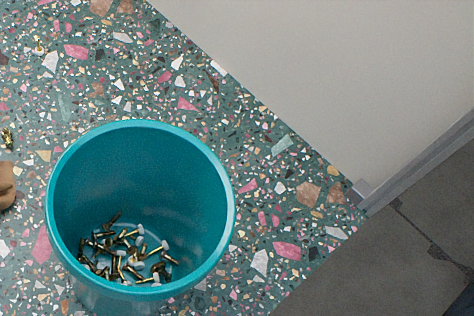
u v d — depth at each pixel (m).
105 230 1.156
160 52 1.297
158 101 1.262
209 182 0.888
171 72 1.282
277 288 1.148
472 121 0.869
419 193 2.171
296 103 1.179
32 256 1.163
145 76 1.279
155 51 1.297
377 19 0.908
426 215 2.147
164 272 1.110
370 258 2.100
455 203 2.161
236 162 1.223
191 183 0.941
